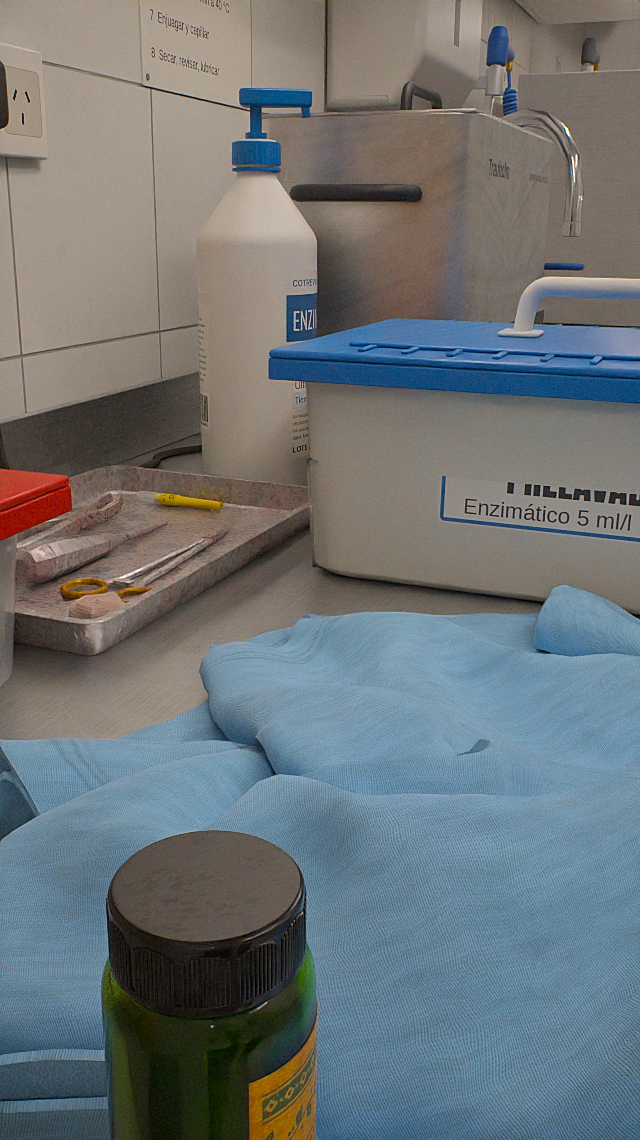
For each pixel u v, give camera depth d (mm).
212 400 762
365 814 250
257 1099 154
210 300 740
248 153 724
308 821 261
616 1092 206
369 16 1179
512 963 229
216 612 552
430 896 234
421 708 323
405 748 309
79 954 255
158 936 148
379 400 562
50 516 445
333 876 250
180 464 887
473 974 226
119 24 829
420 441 561
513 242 905
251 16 1034
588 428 526
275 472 768
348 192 764
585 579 553
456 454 556
